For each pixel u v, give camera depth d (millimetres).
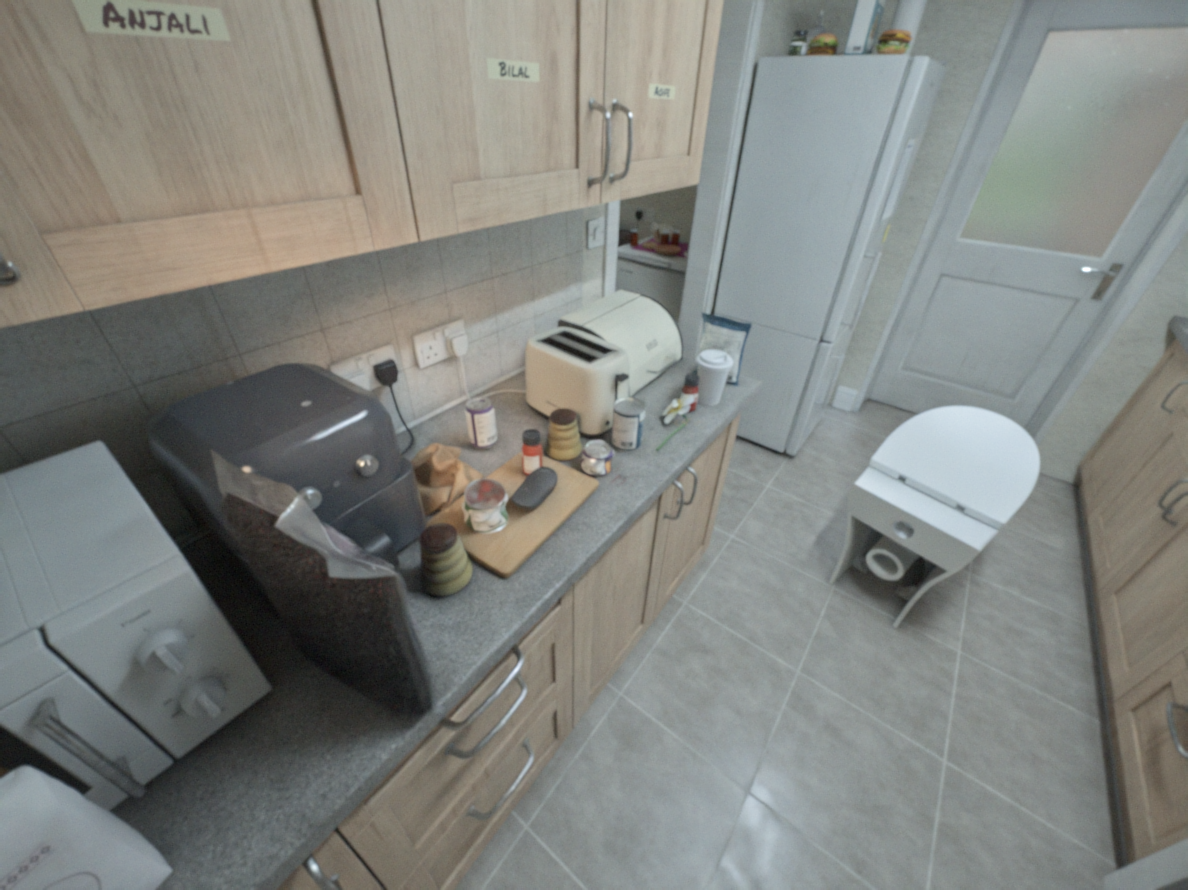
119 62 423
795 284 2191
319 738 619
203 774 583
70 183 426
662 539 1351
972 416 1879
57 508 572
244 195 528
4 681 423
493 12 677
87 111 418
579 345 1178
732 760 1416
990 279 2550
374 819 704
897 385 3056
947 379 2883
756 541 2129
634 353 1341
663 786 1357
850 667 1662
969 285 2621
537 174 839
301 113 542
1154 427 1896
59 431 700
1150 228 2139
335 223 605
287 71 518
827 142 1884
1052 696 1600
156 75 443
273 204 552
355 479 714
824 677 1630
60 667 452
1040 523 2275
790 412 2485
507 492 990
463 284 1181
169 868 507
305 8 511
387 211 652
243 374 865
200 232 503
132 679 506
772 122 1967
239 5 470
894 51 1754
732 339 1361
